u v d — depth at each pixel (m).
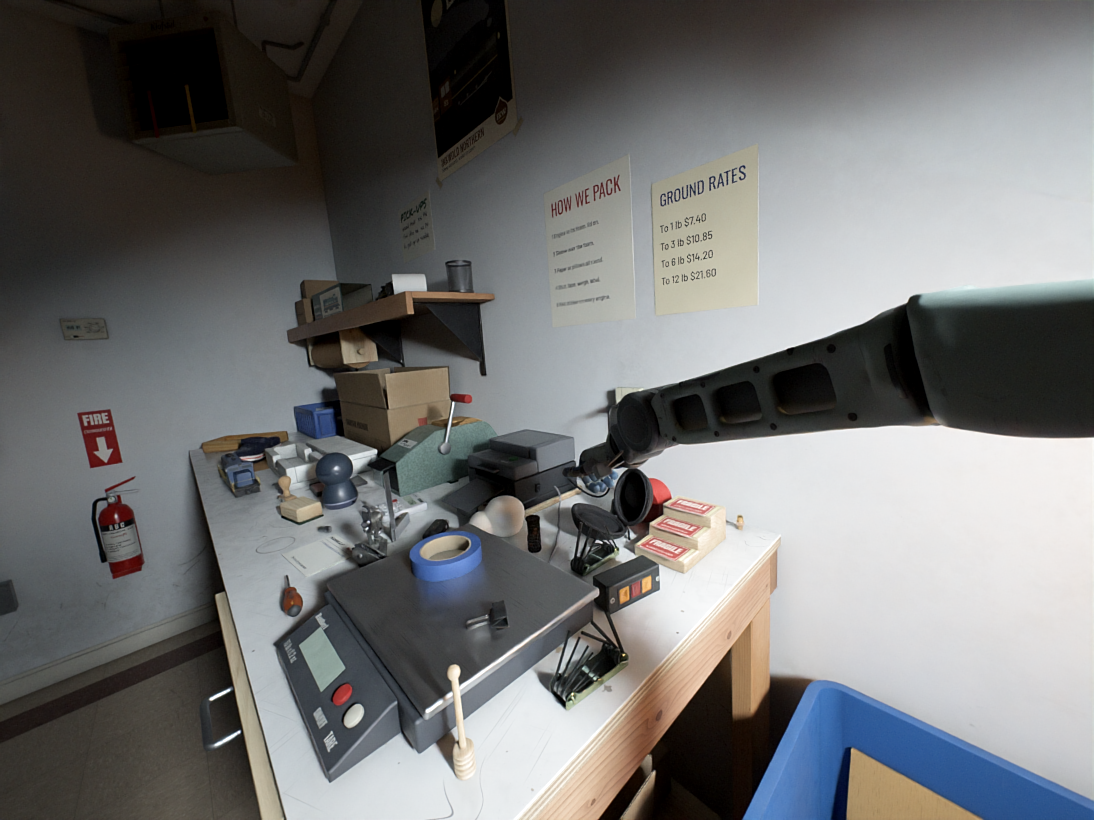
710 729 0.969
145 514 1.919
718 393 0.390
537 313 1.191
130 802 1.241
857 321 0.650
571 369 1.125
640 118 0.867
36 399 1.679
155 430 1.926
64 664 1.763
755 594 0.719
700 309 0.832
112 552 1.769
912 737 0.645
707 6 0.740
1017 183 0.512
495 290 1.320
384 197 1.801
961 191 0.548
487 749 0.407
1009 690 0.586
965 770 0.603
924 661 0.652
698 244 0.815
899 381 0.243
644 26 0.831
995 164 0.523
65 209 1.703
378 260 1.947
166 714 1.548
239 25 1.753
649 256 0.900
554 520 0.918
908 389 0.243
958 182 0.548
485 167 1.265
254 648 0.576
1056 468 0.523
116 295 1.816
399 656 0.463
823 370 0.298
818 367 0.302
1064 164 0.484
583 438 1.131
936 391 0.228
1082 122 0.471
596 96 0.937
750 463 0.807
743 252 0.757
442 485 1.210
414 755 0.407
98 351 1.789
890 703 0.695
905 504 0.640
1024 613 0.564
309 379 2.353
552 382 1.189
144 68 1.505
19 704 1.648
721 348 0.814
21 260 1.634
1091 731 0.535
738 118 0.730
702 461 0.881
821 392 0.300
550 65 1.021
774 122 0.691
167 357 1.940
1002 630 0.582
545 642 0.507
